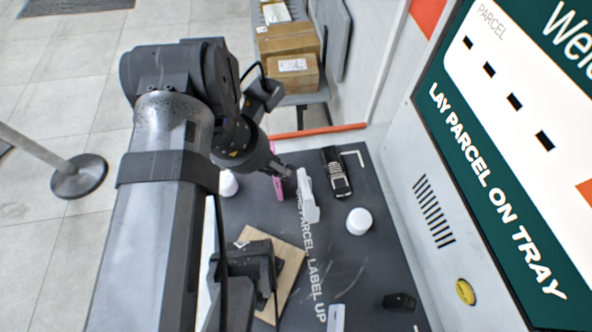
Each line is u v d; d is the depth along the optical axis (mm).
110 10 2413
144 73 180
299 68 1172
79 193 1438
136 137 165
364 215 513
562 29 197
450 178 364
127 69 183
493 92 268
